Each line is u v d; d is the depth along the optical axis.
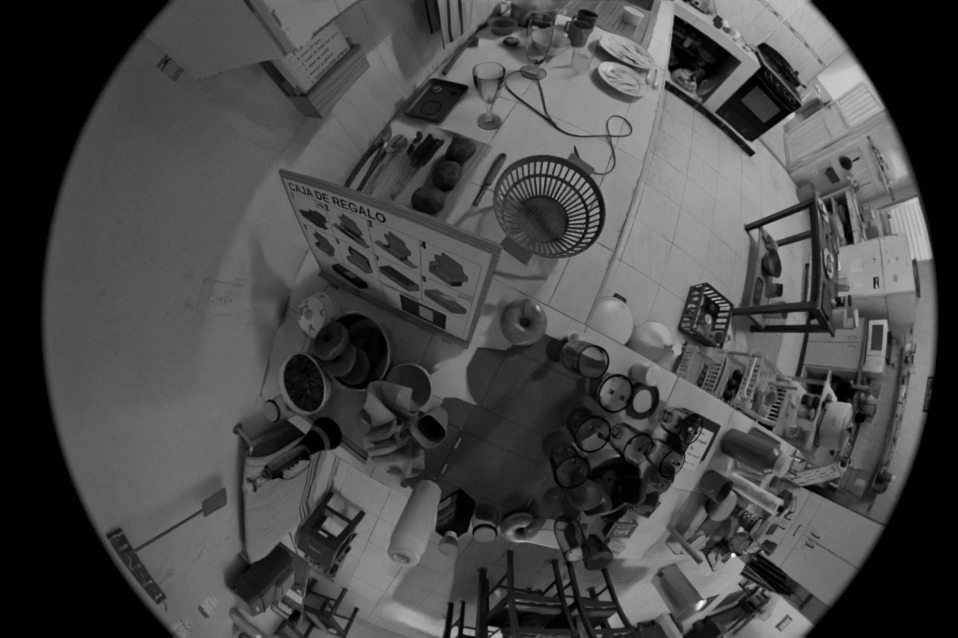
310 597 1.347
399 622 1.411
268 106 0.271
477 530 0.487
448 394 0.594
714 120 1.537
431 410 0.535
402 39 0.426
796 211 0.955
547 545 0.576
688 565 1.422
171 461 0.248
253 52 0.089
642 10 0.654
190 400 0.326
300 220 0.430
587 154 0.614
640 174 0.612
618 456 0.514
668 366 1.502
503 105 0.620
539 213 0.608
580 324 0.598
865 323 0.640
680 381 0.592
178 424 0.286
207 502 0.331
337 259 0.502
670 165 1.554
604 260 0.603
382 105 0.553
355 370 0.526
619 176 0.612
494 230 0.606
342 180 0.597
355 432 0.590
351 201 0.339
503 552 1.458
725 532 0.514
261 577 0.472
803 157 1.234
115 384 0.116
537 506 0.579
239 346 0.469
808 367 1.330
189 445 0.317
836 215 1.067
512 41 0.607
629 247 1.530
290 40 0.088
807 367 1.345
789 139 1.468
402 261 0.419
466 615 1.423
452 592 1.438
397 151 0.603
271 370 0.596
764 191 1.554
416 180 0.598
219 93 0.162
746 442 0.485
